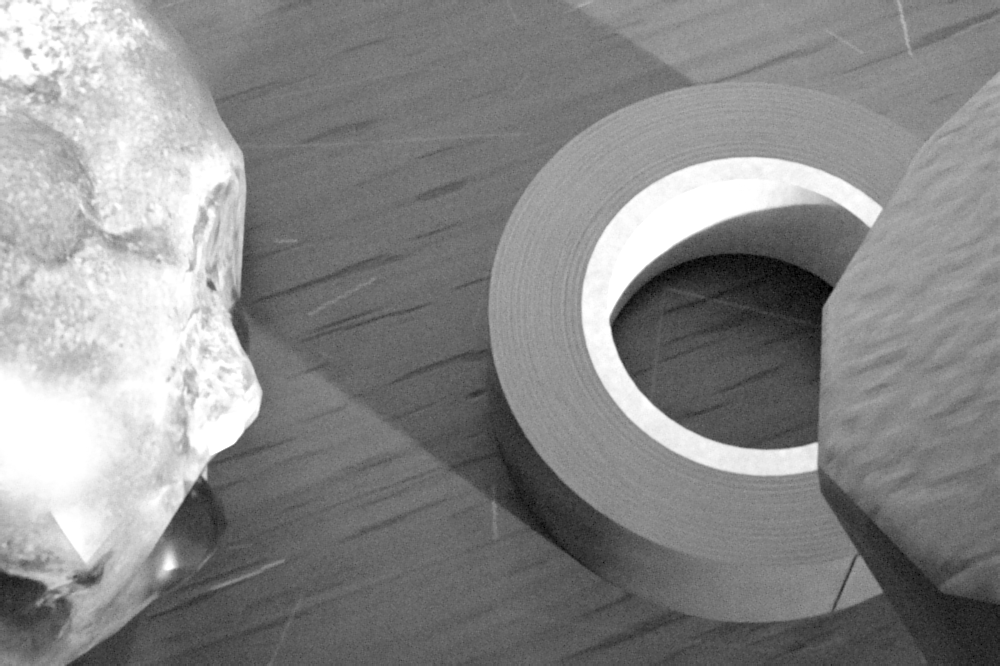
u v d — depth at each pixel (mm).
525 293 259
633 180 267
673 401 272
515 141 292
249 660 253
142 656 253
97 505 228
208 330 243
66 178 233
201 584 258
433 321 278
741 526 243
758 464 247
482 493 265
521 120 294
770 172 268
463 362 275
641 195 266
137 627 255
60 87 243
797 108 273
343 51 300
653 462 247
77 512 226
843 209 266
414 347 276
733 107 273
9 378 221
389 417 270
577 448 248
